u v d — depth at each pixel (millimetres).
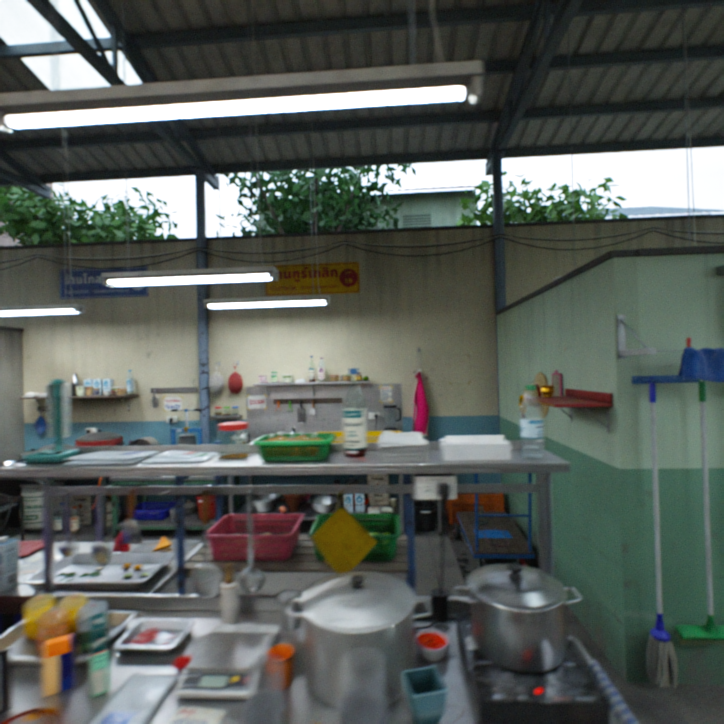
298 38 3843
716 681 2213
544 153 5206
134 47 3759
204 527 1488
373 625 1093
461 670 1215
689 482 2230
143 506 4753
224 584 1441
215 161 5418
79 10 3144
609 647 2406
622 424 2254
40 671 1253
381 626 1091
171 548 2050
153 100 1079
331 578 1326
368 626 1089
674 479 2235
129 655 1315
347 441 1414
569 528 2915
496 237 4763
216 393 4943
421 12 3630
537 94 4501
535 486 1461
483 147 5266
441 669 1221
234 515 1955
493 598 1151
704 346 2231
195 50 3945
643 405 2248
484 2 3565
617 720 1032
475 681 1080
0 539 1748
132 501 1515
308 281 4997
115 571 1871
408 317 4921
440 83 1041
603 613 2466
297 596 1483
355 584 1215
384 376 4933
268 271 2954
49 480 1573
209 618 1503
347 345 4963
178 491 1542
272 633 1342
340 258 4977
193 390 5058
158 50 3973
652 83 4384
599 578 2504
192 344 5082
